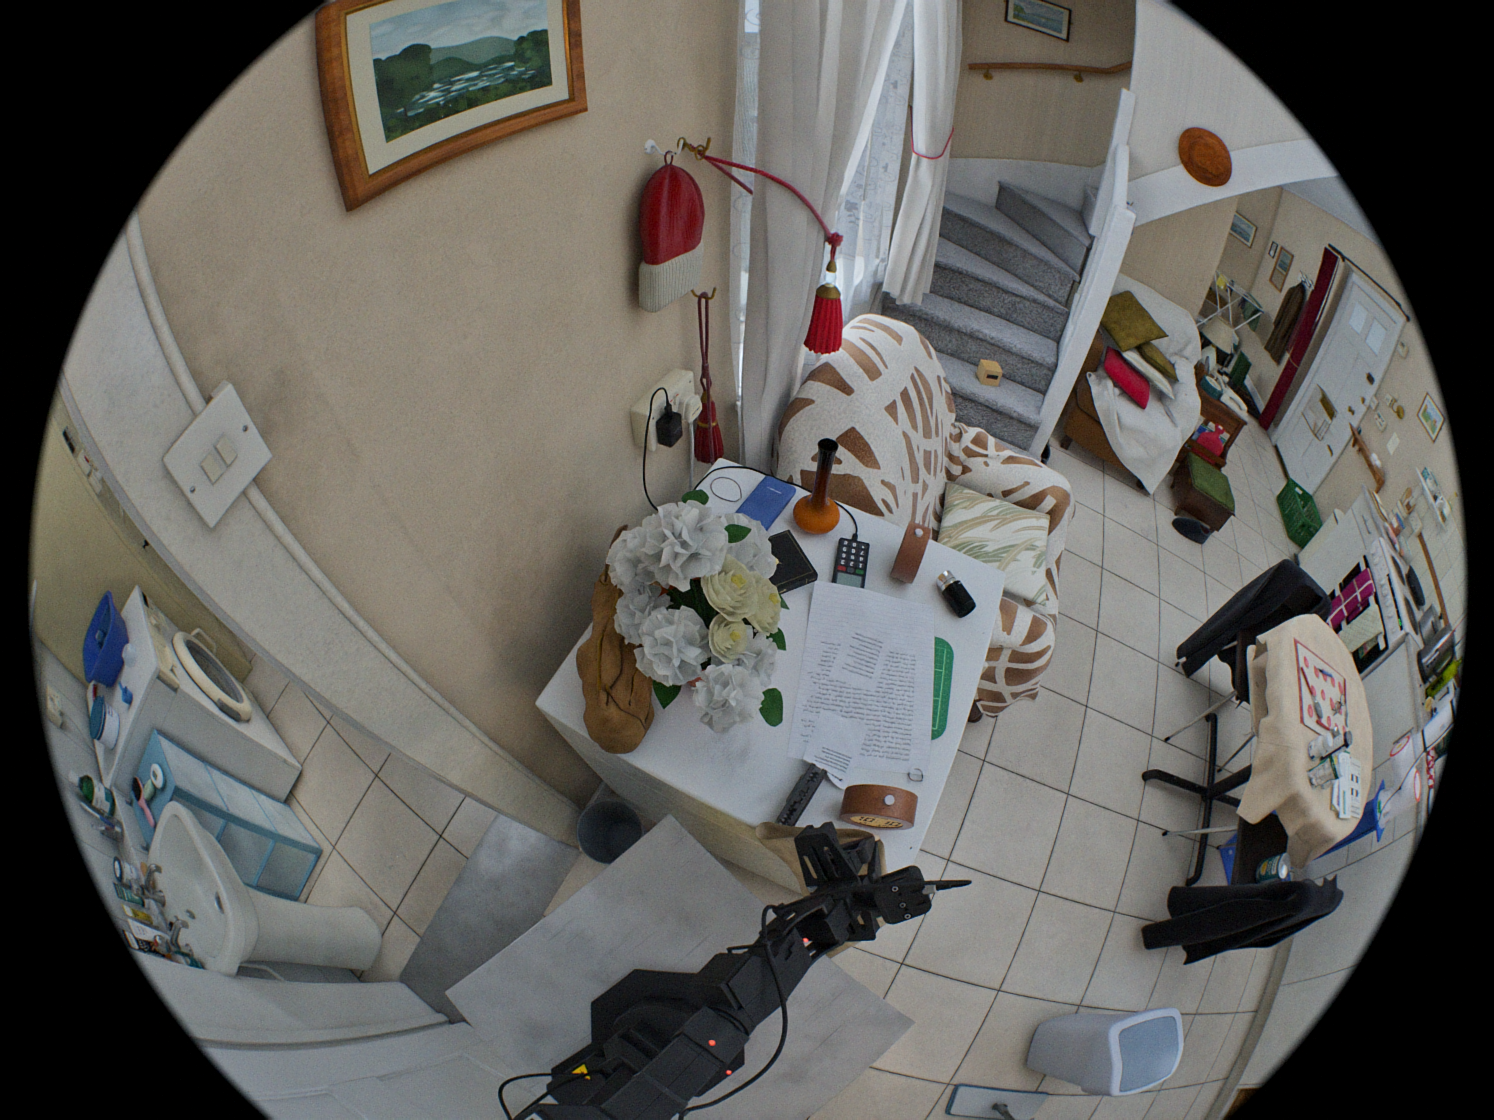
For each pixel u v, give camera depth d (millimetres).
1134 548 2121
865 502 1138
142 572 958
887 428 1135
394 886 1276
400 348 425
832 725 778
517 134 388
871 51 648
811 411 1120
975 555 1419
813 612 882
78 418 97
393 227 336
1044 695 1721
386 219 323
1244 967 938
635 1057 384
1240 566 2093
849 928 493
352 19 109
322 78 144
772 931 418
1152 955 1115
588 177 521
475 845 1400
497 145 377
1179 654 1694
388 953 1133
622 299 721
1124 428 2074
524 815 1033
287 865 1179
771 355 1004
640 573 663
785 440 1159
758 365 1017
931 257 1917
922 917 1320
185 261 148
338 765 1485
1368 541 1259
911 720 779
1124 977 1092
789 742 764
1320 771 674
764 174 659
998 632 1204
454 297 455
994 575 936
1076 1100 823
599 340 722
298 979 756
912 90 1365
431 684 669
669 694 638
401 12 145
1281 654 937
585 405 765
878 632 863
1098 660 1795
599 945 595
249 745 1167
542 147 429
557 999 540
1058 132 1714
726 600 599
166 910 408
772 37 446
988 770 1577
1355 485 1659
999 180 2152
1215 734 1510
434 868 1337
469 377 534
